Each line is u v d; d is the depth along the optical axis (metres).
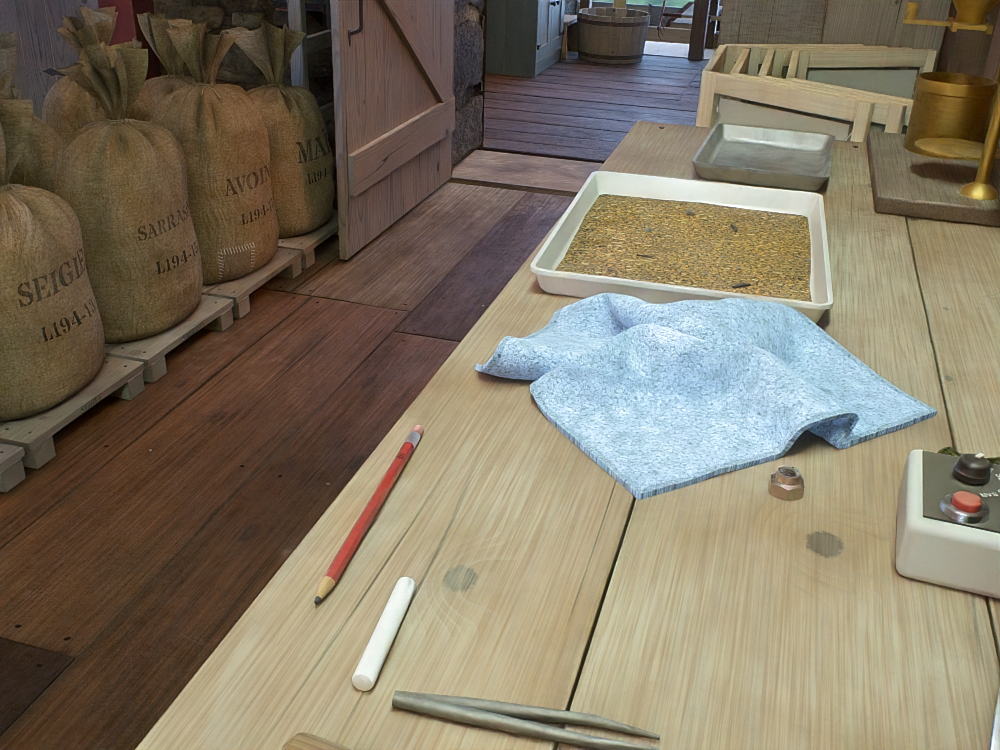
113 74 2.369
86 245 2.431
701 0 6.913
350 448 2.275
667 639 0.482
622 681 0.456
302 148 3.176
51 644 1.682
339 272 3.230
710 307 0.709
